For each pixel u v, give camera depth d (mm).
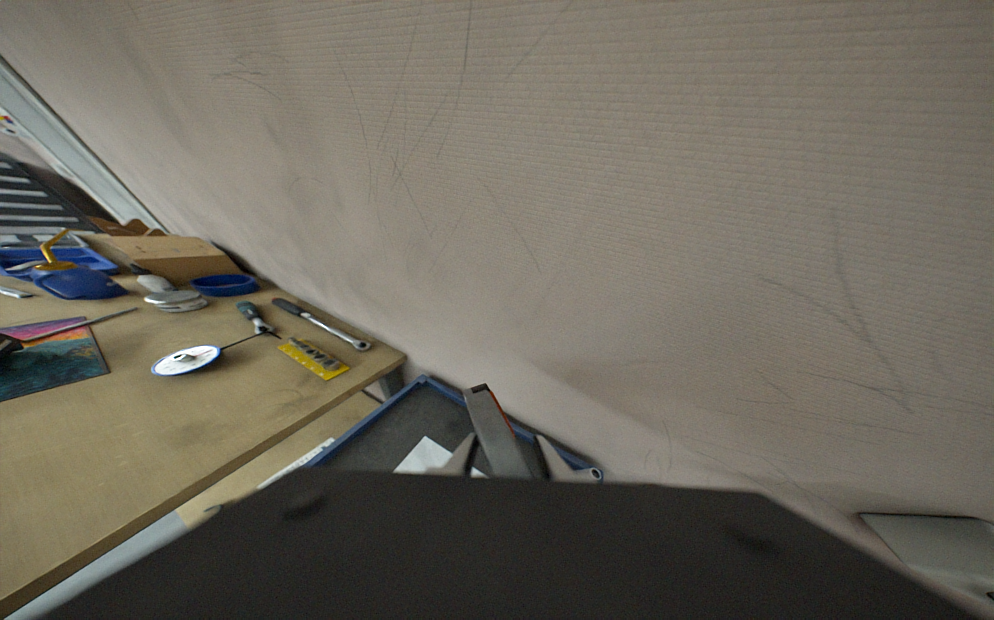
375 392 910
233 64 212
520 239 184
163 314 436
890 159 88
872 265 106
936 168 85
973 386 115
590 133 124
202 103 272
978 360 109
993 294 96
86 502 201
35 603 486
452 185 183
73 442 237
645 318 175
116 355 338
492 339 291
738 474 232
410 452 329
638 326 182
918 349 116
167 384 313
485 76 130
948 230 91
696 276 142
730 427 201
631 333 189
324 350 434
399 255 274
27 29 370
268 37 179
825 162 95
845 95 84
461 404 425
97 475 218
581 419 309
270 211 363
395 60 147
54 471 215
